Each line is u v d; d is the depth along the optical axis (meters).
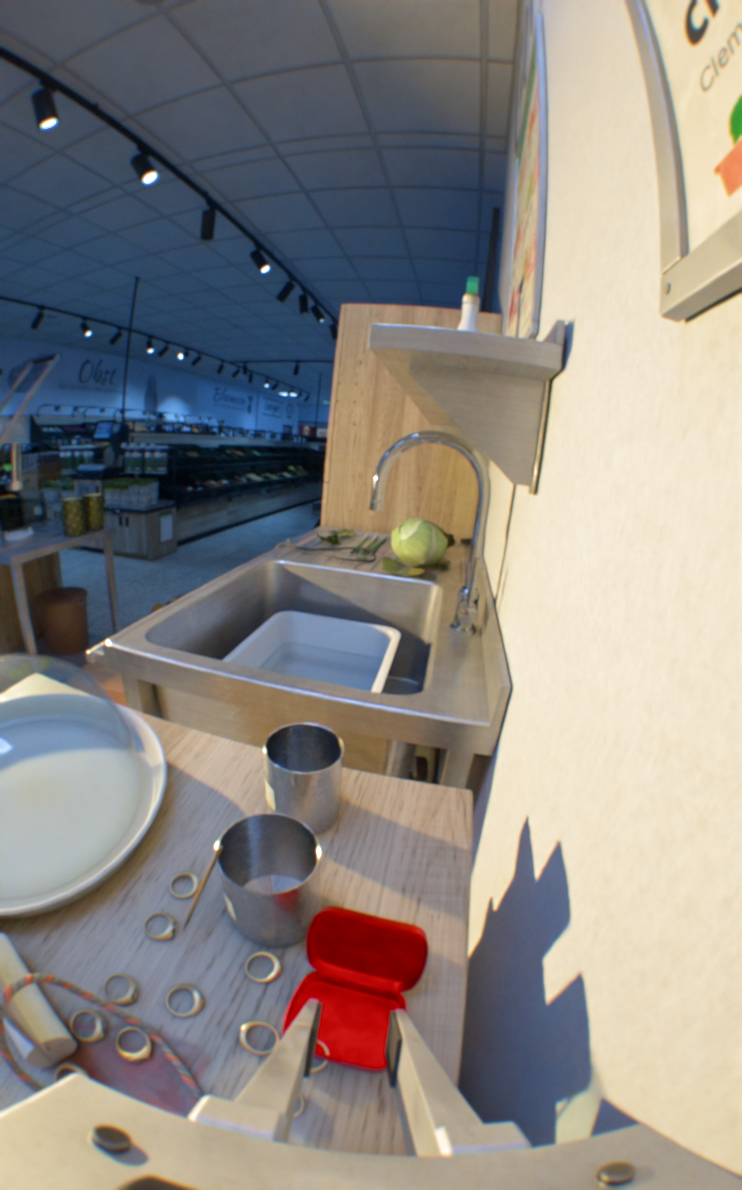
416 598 1.102
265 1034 0.137
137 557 4.019
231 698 0.571
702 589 0.143
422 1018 0.155
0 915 0.137
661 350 0.183
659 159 0.119
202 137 1.466
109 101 0.940
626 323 0.231
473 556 0.760
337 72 1.038
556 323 0.395
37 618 1.866
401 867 0.258
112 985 0.139
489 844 0.435
